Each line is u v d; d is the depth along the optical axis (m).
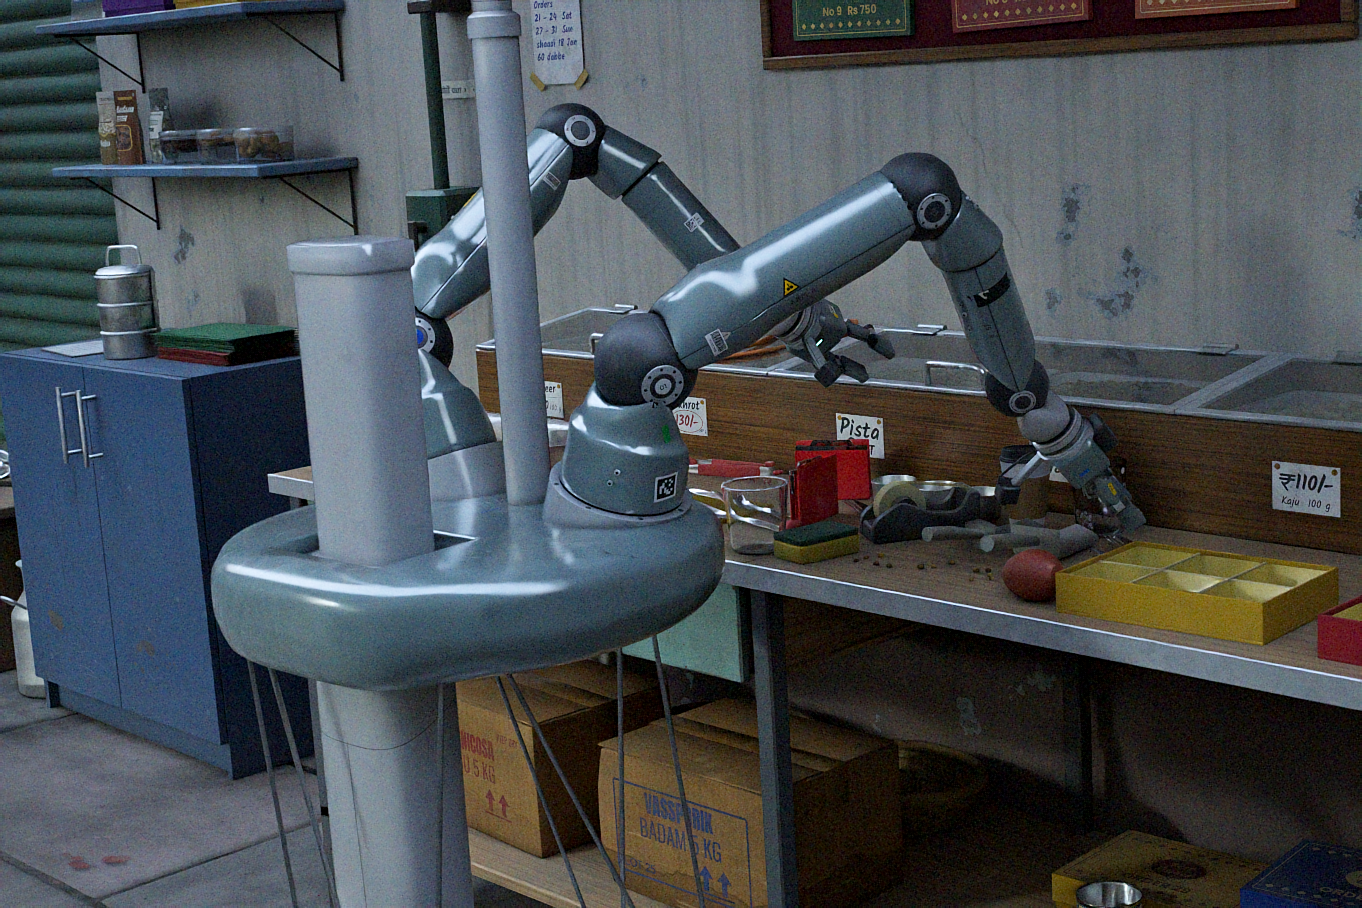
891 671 3.478
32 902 3.719
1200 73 2.852
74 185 5.437
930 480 2.904
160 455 4.243
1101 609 2.236
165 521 4.276
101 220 5.355
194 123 4.806
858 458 2.894
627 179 2.494
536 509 2.238
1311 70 2.730
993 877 3.005
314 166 4.273
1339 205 2.734
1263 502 2.518
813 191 3.419
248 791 4.229
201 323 4.940
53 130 5.471
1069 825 3.155
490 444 2.347
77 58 5.275
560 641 1.999
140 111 4.978
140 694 4.494
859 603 2.444
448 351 2.385
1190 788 3.073
